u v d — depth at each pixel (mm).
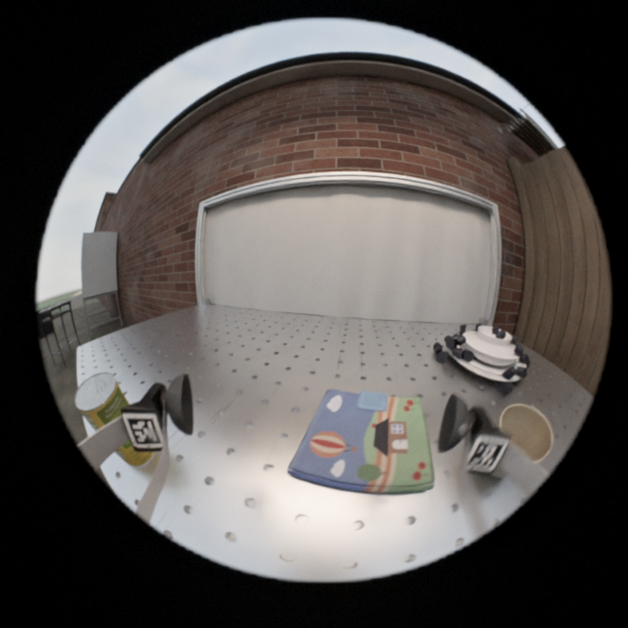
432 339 457
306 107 532
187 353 311
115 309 1622
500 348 225
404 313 644
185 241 850
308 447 129
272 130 606
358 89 427
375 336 498
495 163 386
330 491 85
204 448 107
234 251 729
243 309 751
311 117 555
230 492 63
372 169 600
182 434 112
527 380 146
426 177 556
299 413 204
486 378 220
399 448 118
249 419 178
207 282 803
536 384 119
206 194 757
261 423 175
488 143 341
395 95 398
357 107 492
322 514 56
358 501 70
